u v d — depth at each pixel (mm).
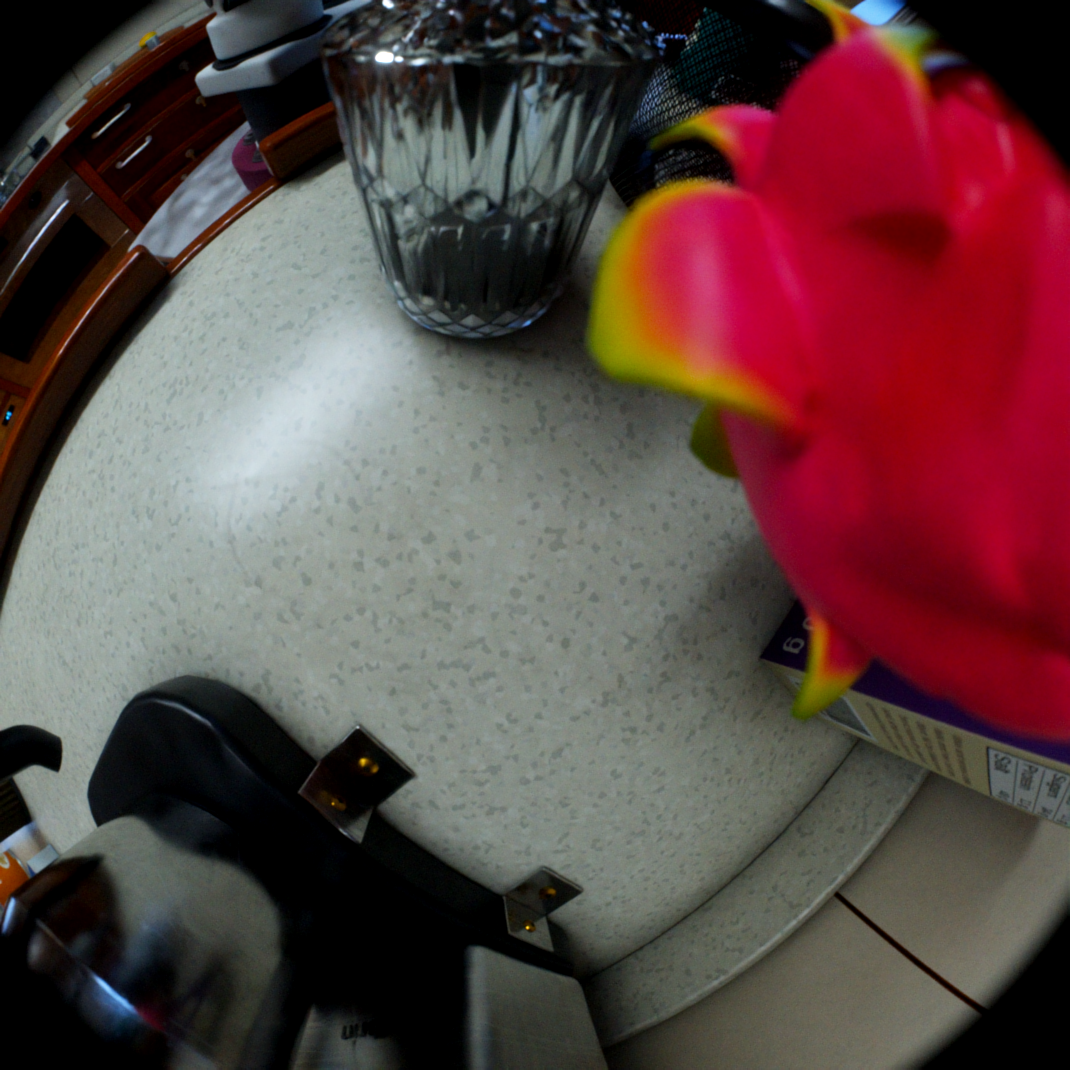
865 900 104
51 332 464
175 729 111
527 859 161
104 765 102
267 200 145
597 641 165
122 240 494
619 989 144
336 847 119
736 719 174
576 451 165
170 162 421
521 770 161
